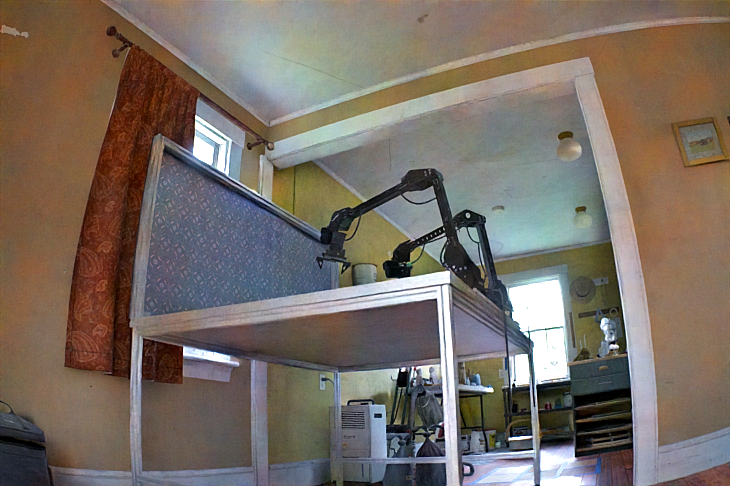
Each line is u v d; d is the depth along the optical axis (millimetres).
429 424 4015
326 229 2236
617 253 2218
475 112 2906
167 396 2254
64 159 1903
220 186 2515
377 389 4358
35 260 1704
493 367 6361
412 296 1368
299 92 3206
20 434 1212
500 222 5512
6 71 1563
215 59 2816
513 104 2822
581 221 5054
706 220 2053
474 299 1534
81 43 2002
